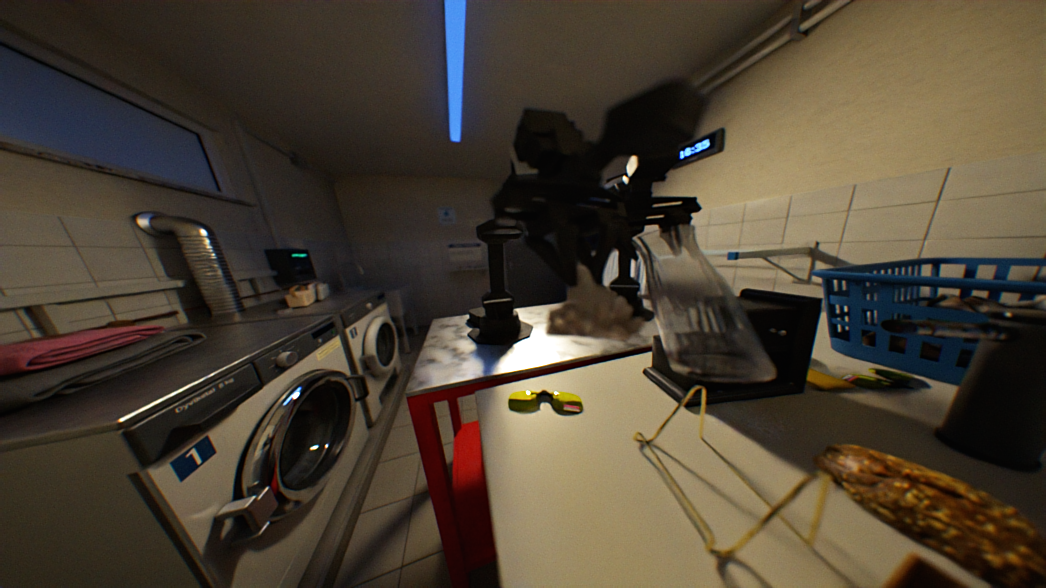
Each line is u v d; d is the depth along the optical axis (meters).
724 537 0.199
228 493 0.442
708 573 0.178
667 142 0.140
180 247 0.876
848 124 0.763
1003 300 0.580
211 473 0.420
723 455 0.275
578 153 0.176
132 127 0.891
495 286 0.630
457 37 0.870
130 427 0.332
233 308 0.972
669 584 0.174
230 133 1.240
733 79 1.033
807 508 0.217
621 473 0.260
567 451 0.291
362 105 1.300
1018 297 0.564
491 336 0.639
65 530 0.326
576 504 0.231
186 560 0.381
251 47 0.917
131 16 0.783
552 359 0.505
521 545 0.201
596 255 0.212
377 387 1.184
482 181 2.730
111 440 0.321
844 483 0.229
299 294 1.025
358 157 1.970
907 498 0.203
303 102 1.251
